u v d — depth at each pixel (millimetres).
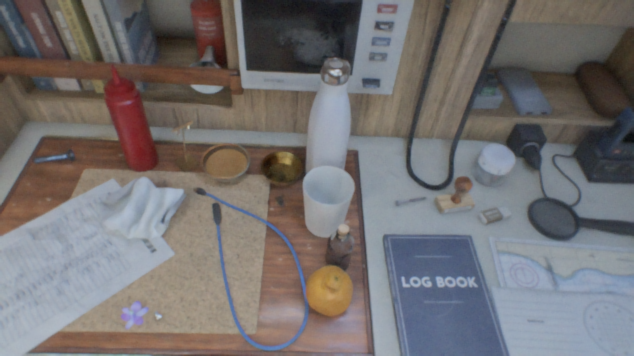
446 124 874
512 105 902
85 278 662
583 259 727
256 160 841
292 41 701
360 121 870
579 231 770
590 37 921
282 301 657
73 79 843
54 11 741
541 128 863
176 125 882
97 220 730
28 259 680
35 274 663
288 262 700
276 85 772
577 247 742
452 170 835
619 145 803
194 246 708
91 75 774
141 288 657
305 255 710
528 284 692
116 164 817
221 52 915
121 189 715
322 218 684
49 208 745
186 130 885
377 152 871
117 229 682
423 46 739
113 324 620
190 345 609
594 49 942
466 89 808
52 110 856
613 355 623
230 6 688
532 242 744
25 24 762
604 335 642
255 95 822
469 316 640
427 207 787
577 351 624
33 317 621
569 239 758
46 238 705
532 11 691
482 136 899
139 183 716
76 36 768
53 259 680
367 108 844
